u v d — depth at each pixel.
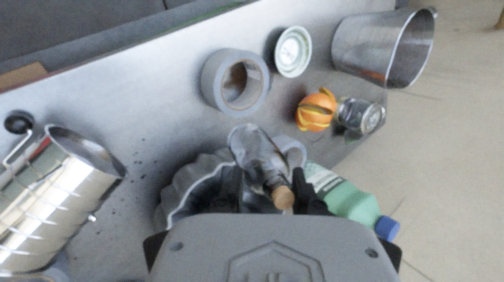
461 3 1.767
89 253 0.413
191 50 0.400
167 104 0.407
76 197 0.275
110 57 0.339
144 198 0.438
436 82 1.062
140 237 0.459
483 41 1.258
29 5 0.890
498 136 0.764
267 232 0.118
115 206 0.412
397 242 0.578
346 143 0.734
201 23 0.396
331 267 0.101
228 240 0.113
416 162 0.749
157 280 0.098
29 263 0.271
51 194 0.263
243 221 0.125
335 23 0.575
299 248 0.109
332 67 0.621
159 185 0.447
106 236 0.420
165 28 0.959
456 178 0.678
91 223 0.398
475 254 0.530
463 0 1.807
